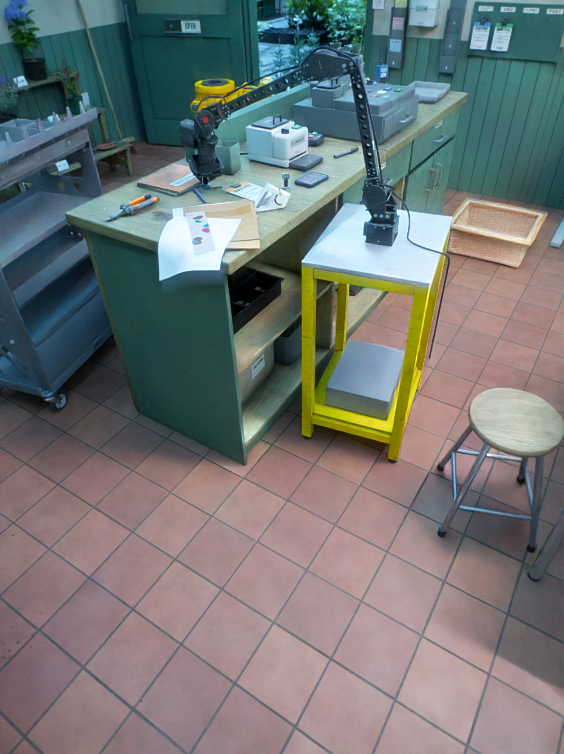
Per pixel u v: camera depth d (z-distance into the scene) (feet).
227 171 6.315
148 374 6.749
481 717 4.561
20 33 12.802
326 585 5.505
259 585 5.522
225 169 6.310
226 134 6.954
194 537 5.976
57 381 7.332
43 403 7.737
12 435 7.258
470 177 13.174
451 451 6.265
